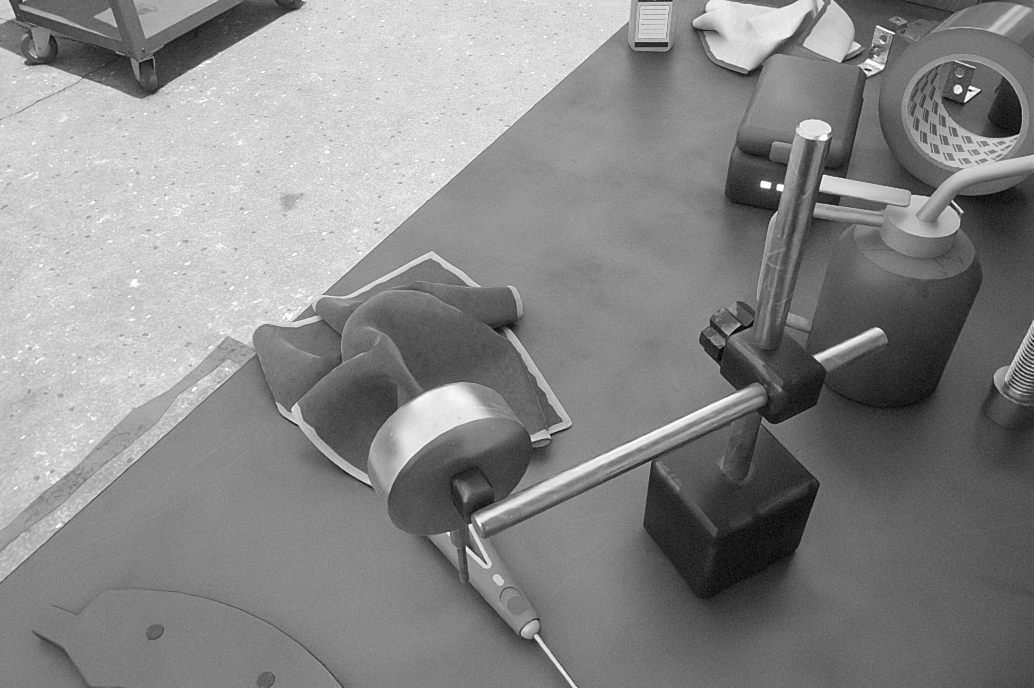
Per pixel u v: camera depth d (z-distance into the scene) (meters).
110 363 1.805
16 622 0.432
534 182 0.679
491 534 0.313
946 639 0.415
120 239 2.089
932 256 0.463
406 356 0.526
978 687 0.399
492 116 2.434
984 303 0.574
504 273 0.605
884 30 0.768
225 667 0.405
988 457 0.488
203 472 0.493
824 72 0.666
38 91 2.586
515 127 0.734
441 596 0.437
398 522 0.325
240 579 0.446
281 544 0.459
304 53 2.712
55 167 2.307
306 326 0.571
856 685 0.401
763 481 0.412
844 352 0.364
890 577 0.438
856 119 0.631
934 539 0.453
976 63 0.791
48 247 2.074
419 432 0.311
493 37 2.758
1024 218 0.635
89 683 0.401
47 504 1.565
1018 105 0.691
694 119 0.737
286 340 0.551
